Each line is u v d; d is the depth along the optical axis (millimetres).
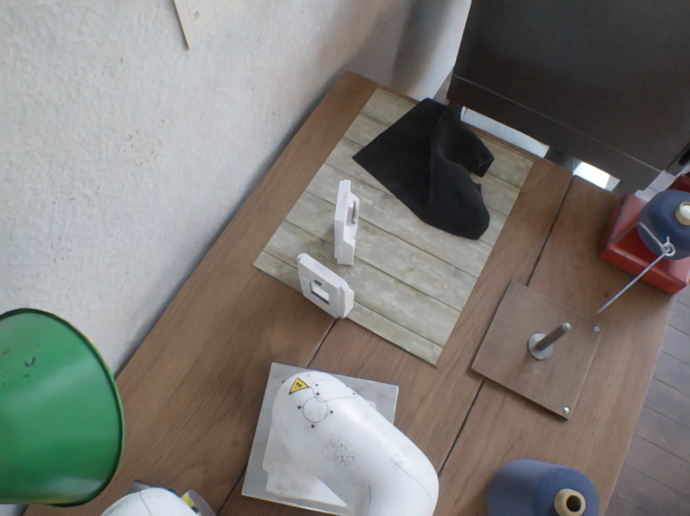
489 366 762
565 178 910
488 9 1051
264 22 704
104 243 618
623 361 774
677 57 911
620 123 1106
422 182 895
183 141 670
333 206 875
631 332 794
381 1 1061
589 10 934
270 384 738
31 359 370
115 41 481
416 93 1768
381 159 914
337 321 797
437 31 1618
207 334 785
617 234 814
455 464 712
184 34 562
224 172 812
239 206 922
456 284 821
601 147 1191
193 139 689
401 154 917
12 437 336
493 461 714
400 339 783
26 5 376
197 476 700
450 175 859
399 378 762
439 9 1511
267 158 933
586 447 721
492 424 735
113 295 688
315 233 854
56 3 400
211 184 793
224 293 812
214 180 795
